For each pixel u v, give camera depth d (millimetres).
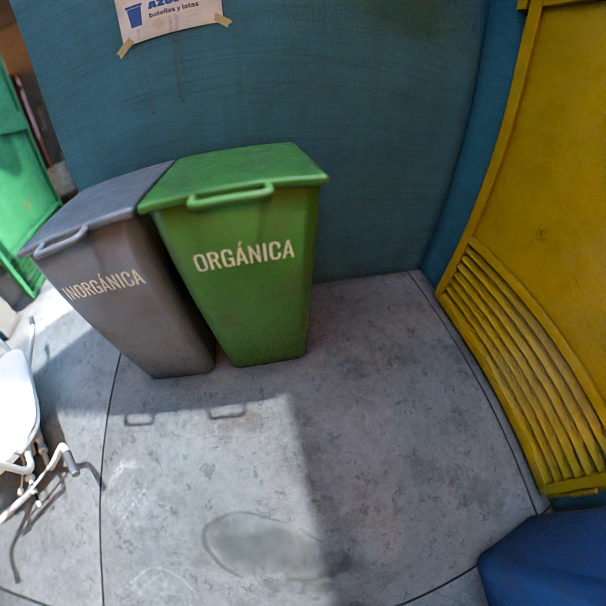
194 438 526
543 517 255
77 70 232
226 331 517
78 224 251
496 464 426
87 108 305
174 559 315
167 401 590
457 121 487
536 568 140
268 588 290
